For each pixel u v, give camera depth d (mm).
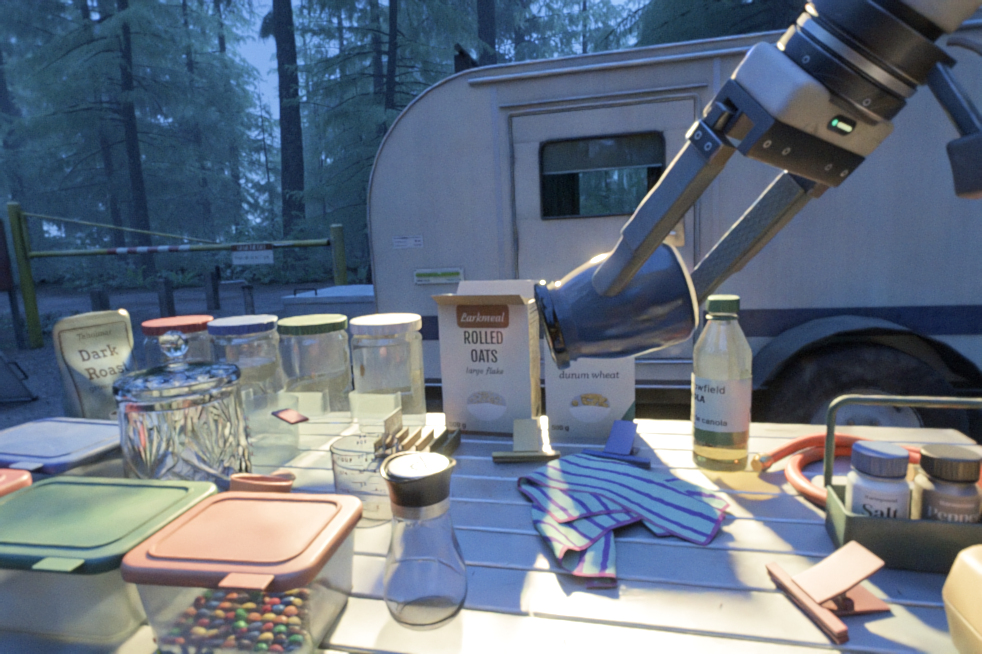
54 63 13432
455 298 797
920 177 1931
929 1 239
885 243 1986
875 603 436
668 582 483
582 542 531
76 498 512
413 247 2365
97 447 642
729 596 458
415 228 2351
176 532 433
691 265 2135
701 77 2029
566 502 594
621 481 627
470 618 445
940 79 244
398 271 2398
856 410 1929
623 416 807
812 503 602
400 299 2416
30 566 419
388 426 779
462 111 2233
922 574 475
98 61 13085
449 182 2289
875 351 1859
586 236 2202
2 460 617
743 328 2131
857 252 2009
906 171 1937
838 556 450
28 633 449
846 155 300
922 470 489
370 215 2385
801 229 2037
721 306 662
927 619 422
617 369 797
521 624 435
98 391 805
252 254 5505
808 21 266
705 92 2034
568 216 2199
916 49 241
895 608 435
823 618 411
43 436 688
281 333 869
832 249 2025
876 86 255
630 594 465
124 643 433
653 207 314
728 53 1984
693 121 2055
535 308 840
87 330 815
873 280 2012
